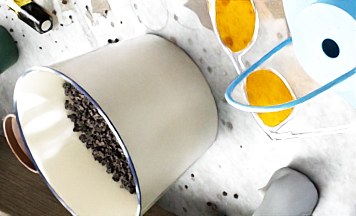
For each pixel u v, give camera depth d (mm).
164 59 717
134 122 662
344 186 664
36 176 1011
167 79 703
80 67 683
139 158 660
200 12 694
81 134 797
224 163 774
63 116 794
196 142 723
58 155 794
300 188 678
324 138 655
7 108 1079
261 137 714
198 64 731
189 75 720
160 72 704
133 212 744
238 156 752
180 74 715
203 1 685
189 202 854
